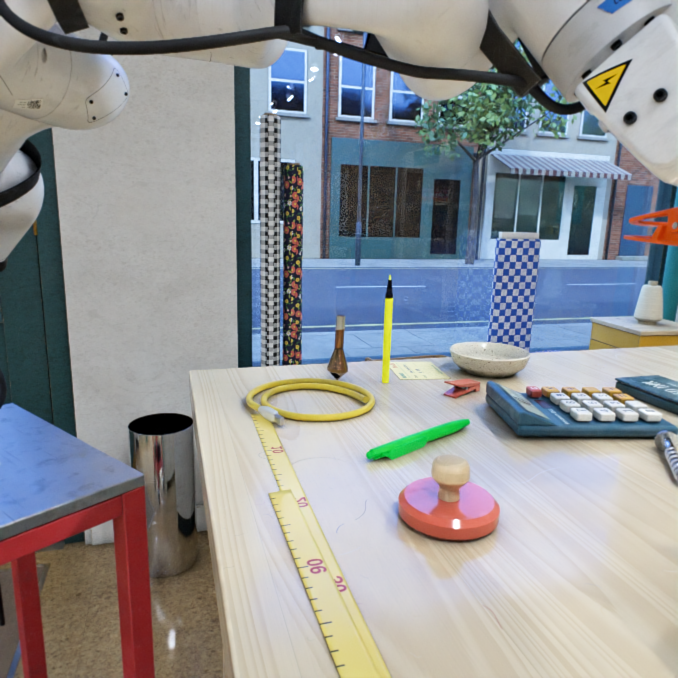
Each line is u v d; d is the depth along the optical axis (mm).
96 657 1461
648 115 273
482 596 324
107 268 1781
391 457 501
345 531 387
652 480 477
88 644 1504
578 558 364
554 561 360
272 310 1957
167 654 1477
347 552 363
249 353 2106
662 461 516
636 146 277
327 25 349
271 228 1896
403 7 325
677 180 285
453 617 307
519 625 302
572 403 594
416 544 374
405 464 495
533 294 2263
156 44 330
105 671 1418
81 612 1623
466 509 389
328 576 336
